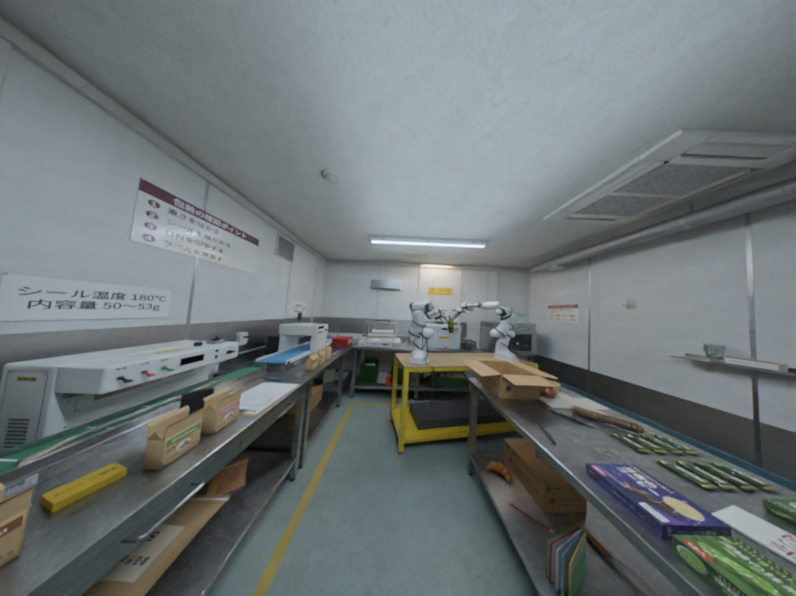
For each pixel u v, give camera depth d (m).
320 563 0.749
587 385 1.930
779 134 0.736
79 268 0.672
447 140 0.826
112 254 0.746
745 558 0.317
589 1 0.450
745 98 0.629
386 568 0.743
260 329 1.593
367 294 2.860
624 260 1.692
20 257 0.566
